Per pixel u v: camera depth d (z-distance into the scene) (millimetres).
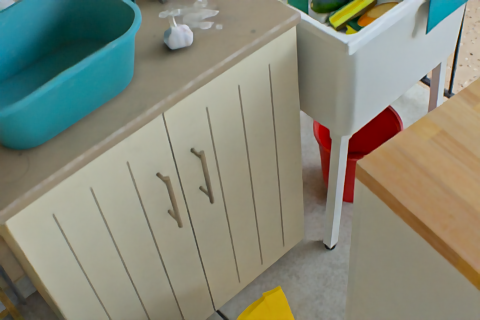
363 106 1580
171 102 1239
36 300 1998
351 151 2263
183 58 1302
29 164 1152
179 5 1428
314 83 1569
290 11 1372
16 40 1296
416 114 2367
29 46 1322
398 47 1533
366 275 1227
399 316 1188
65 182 1166
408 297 1116
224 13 1390
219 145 1435
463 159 1020
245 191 1613
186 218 1498
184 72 1273
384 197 1016
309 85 1594
